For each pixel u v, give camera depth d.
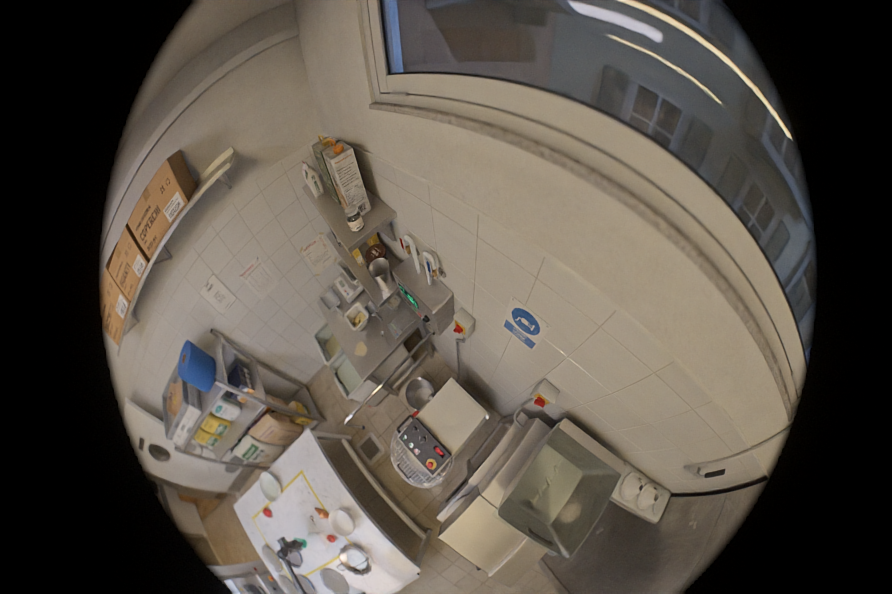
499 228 0.527
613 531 0.601
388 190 0.861
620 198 0.258
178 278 0.544
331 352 1.825
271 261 1.197
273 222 1.099
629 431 0.541
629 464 0.640
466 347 1.340
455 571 1.013
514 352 0.872
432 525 1.334
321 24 0.441
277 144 0.885
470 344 1.247
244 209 0.878
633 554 0.314
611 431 0.636
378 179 0.871
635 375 0.417
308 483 0.955
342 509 0.863
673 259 0.239
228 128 0.564
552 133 0.304
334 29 0.431
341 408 1.972
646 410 0.430
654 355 0.344
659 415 0.390
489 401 1.902
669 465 0.412
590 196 0.314
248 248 1.001
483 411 1.279
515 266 0.565
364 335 1.527
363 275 1.259
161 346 0.409
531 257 0.502
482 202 0.524
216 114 0.451
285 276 1.348
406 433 1.174
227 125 0.549
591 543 0.660
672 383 0.321
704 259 0.179
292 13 0.443
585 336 0.501
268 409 1.371
